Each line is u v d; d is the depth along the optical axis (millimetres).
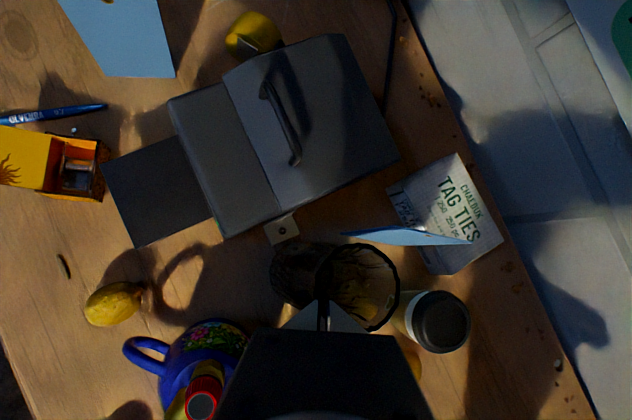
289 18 523
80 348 421
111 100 461
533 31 424
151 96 472
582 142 423
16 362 407
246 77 371
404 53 554
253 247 474
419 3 564
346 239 500
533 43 431
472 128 567
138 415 424
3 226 421
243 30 436
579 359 557
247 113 374
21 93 442
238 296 463
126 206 396
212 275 460
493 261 541
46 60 452
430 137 545
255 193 382
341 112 380
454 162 491
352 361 142
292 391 119
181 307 448
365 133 383
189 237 460
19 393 1180
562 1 384
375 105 404
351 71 396
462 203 486
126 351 358
